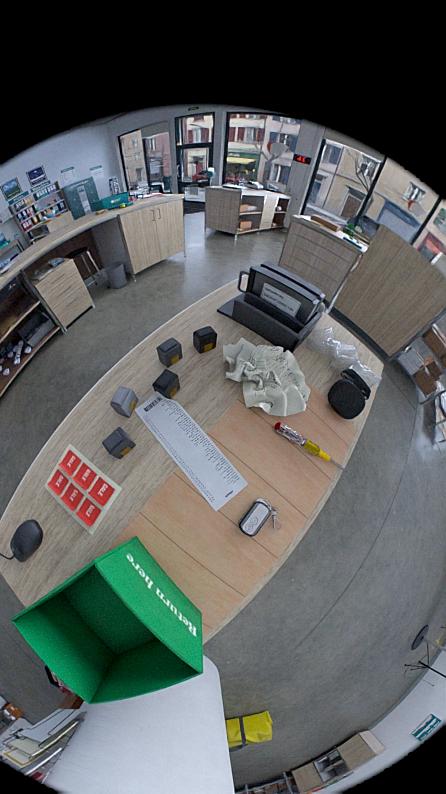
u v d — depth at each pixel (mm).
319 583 1159
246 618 1122
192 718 448
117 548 232
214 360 379
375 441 1349
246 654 1059
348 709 745
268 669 1019
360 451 1332
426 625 918
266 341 391
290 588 1159
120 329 1513
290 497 332
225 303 405
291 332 328
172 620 204
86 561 310
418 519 1220
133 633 281
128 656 247
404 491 1272
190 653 168
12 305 1048
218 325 397
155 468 341
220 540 320
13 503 324
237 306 356
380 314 1160
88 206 1934
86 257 1321
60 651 177
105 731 253
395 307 956
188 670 159
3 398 1411
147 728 328
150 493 333
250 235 2013
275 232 2127
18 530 283
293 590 1155
